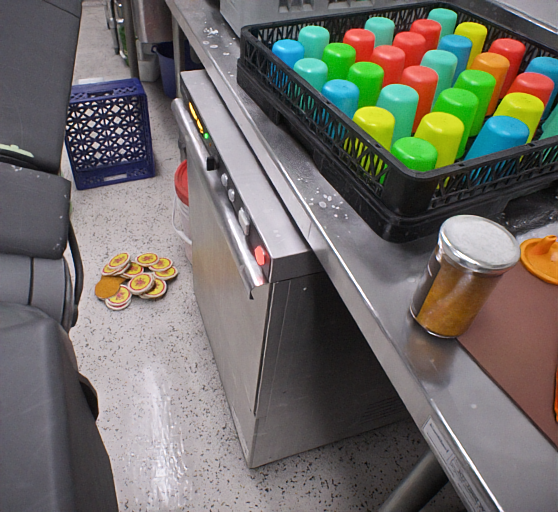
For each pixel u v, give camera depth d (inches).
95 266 68.44
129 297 63.58
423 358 18.30
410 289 20.87
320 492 46.99
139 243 72.18
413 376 17.77
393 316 19.75
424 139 24.56
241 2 38.66
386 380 42.30
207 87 40.22
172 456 49.15
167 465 48.47
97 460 8.68
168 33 75.32
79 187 81.16
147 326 61.01
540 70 30.15
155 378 55.63
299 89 29.37
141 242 72.35
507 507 14.50
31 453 5.95
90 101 71.30
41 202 11.06
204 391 54.59
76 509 5.66
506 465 15.42
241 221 29.23
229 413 52.73
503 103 26.71
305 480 47.78
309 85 26.73
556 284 20.93
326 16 35.24
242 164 31.97
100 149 83.36
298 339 32.37
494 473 15.22
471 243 16.33
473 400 17.07
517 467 15.38
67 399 6.77
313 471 48.44
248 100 33.39
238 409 46.46
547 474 15.25
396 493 26.71
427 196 21.37
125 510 45.34
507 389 17.27
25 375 6.74
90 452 7.96
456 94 26.67
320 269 27.56
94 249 70.97
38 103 12.15
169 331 60.54
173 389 54.67
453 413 16.68
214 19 45.22
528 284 21.09
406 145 22.57
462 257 15.85
